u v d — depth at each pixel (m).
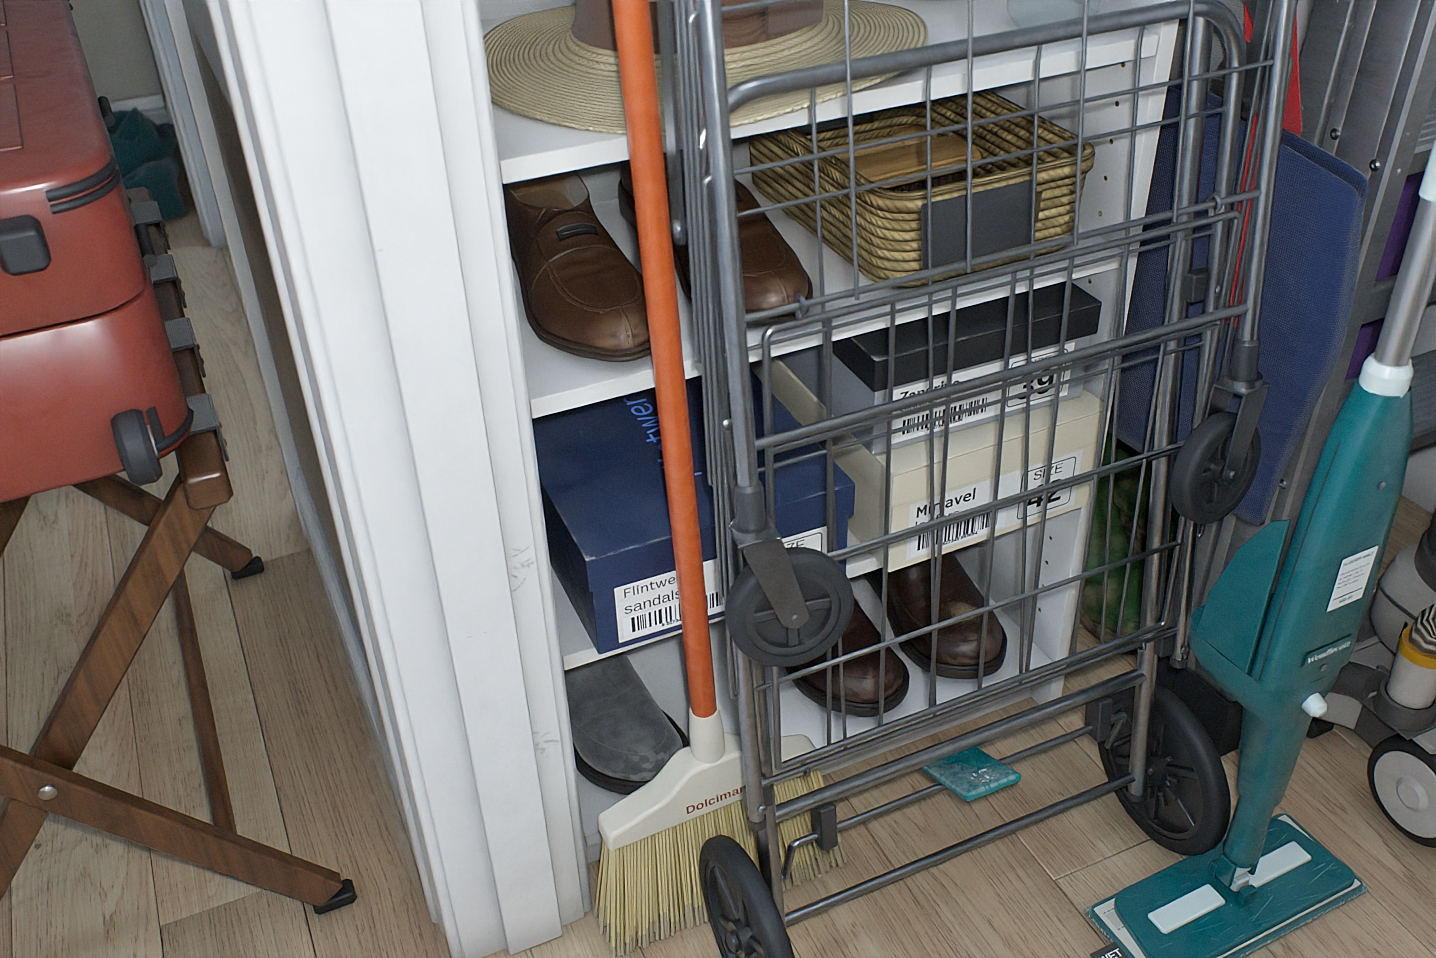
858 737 1.044
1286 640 1.006
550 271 1.019
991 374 0.904
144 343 0.917
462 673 1.005
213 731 1.292
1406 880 1.248
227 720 1.464
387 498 0.908
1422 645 1.187
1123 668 1.489
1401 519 1.696
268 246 0.841
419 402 0.866
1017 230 0.923
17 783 1.034
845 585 0.902
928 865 1.171
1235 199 0.927
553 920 1.206
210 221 2.440
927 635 1.374
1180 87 1.080
